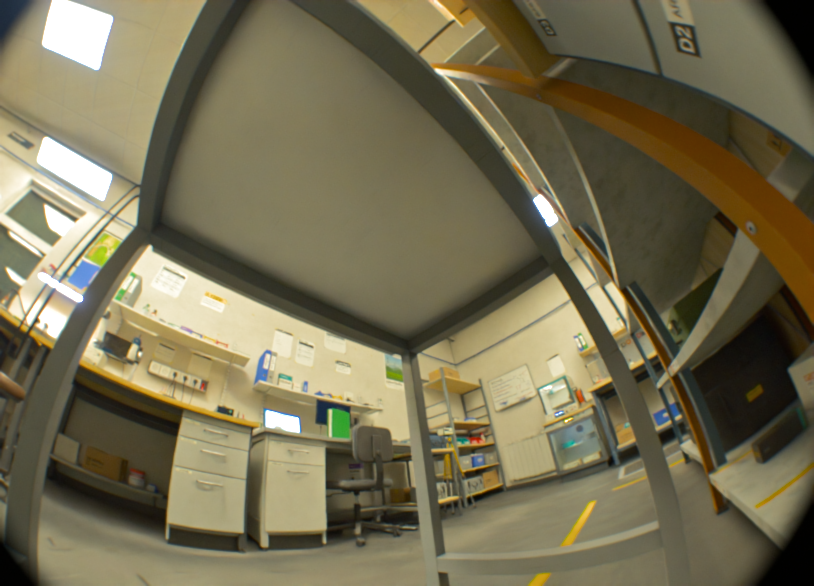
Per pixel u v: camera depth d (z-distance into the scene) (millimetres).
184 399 1519
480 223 522
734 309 169
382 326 777
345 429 1985
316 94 310
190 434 953
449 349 4747
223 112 299
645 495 647
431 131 373
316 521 1139
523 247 582
